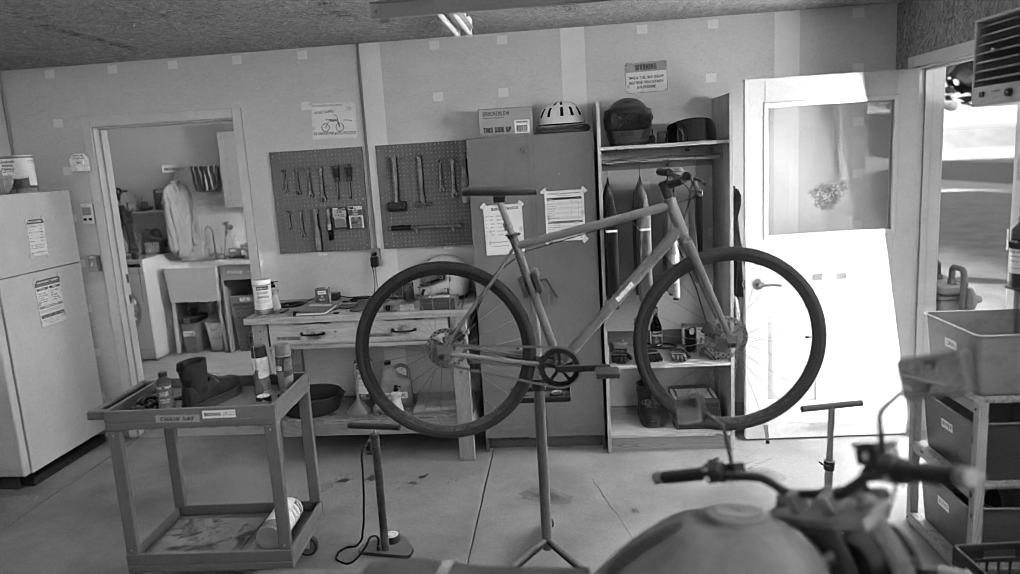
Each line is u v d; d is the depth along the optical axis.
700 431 4.130
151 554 2.904
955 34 3.483
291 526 3.055
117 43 3.860
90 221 4.648
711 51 4.183
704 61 4.196
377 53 4.338
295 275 4.622
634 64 4.229
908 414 4.204
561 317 4.101
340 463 4.263
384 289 2.699
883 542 1.391
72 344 4.559
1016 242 2.906
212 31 3.697
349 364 4.697
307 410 3.188
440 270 2.676
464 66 4.311
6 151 4.635
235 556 2.886
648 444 4.178
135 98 4.507
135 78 4.485
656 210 2.570
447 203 4.437
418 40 4.306
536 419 2.984
